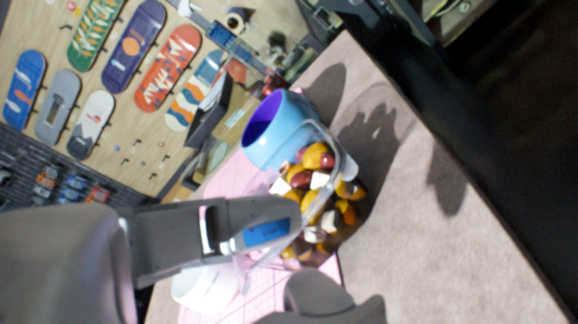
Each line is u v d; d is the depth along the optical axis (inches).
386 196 9.57
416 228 8.13
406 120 10.64
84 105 87.56
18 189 105.37
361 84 14.32
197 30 77.66
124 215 3.61
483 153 46.79
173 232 3.87
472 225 6.96
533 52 48.04
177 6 74.73
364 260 8.93
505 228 6.42
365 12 80.31
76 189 108.18
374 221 9.42
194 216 4.26
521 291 5.49
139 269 3.56
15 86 79.26
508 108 47.04
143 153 100.57
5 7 68.34
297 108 13.52
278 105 16.40
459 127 53.03
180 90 88.27
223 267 12.58
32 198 100.75
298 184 9.71
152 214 3.63
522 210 38.03
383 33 84.30
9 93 80.69
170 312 17.91
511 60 50.94
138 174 105.83
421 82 67.30
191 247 4.11
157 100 86.65
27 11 69.35
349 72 15.91
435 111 59.56
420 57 72.19
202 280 12.17
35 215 2.06
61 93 82.05
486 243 6.50
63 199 102.40
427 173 8.78
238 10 72.45
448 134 54.20
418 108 63.84
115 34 76.30
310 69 20.58
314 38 21.77
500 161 43.87
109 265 2.14
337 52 18.53
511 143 43.83
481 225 6.79
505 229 6.40
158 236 3.65
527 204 37.88
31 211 2.25
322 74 18.54
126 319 2.18
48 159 97.03
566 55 42.93
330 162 9.23
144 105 88.16
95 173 104.55
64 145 95.25
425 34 59.28
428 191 8.44
